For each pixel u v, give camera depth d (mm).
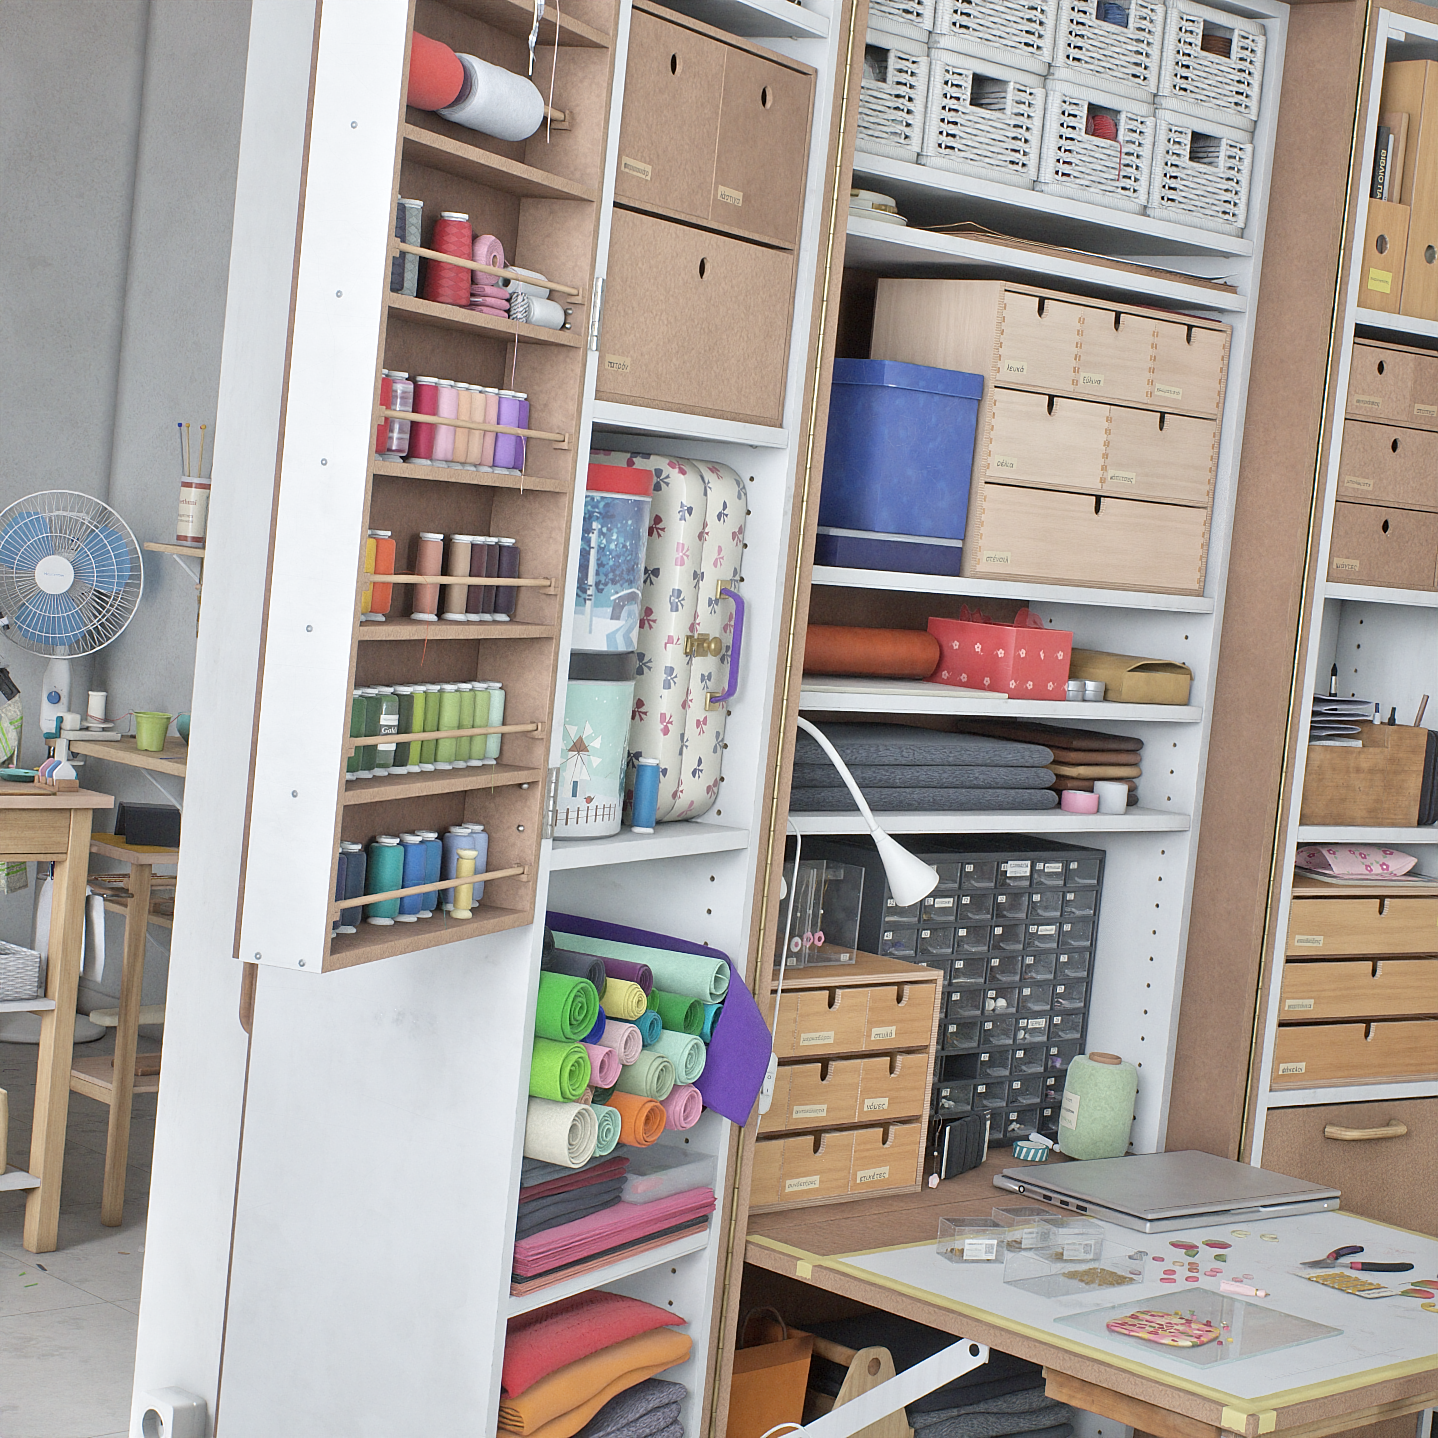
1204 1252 3079
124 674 7729
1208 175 3405
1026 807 3357
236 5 7441
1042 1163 3449
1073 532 3315
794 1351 3147
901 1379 2805
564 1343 2666
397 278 2195
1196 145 3511
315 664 2147
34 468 7635
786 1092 3072
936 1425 3361
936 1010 3224
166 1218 3237
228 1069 3162
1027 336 3220
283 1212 2638
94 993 7784
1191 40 3354
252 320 3160
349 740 2153
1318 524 3459
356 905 2205
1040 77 3181
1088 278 3261
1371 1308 2913
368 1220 2595
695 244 2632
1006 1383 3432
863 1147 3167
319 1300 2621
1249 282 3468
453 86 2209
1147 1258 3028
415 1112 2570
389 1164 2584
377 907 2333
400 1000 2576
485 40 2382
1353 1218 3310
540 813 2494
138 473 7703
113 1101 5710
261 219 3152
